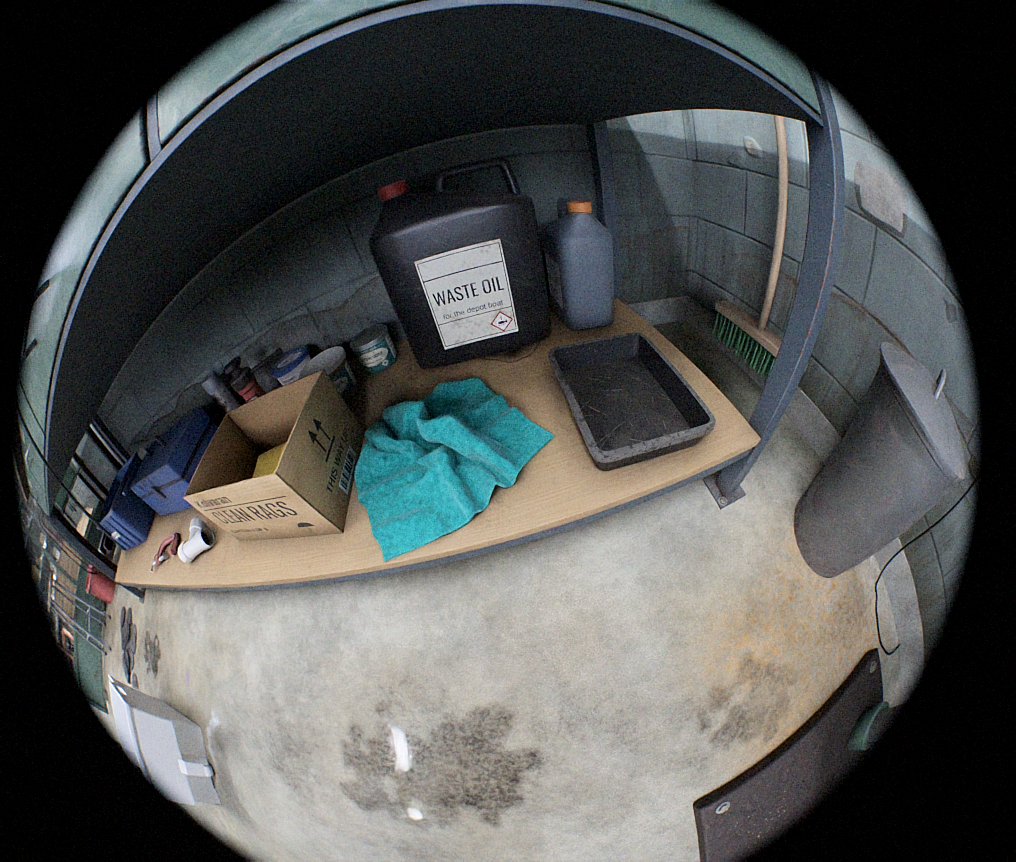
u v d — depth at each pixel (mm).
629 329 622
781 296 479
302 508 364
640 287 843
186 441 499
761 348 565
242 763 217
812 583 324
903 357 119
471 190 573
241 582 384
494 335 613
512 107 268
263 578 386
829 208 102
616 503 380
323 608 528
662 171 552
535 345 641
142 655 347
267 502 349
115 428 601
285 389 463
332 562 392
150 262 138
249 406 474
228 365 549
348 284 677
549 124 426
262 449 566
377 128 225
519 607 482
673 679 332
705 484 543
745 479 521
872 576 234
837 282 283
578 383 528
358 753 310
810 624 276
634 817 164
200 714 282
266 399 471
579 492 395
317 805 194
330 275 643
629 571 479
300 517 382
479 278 517
